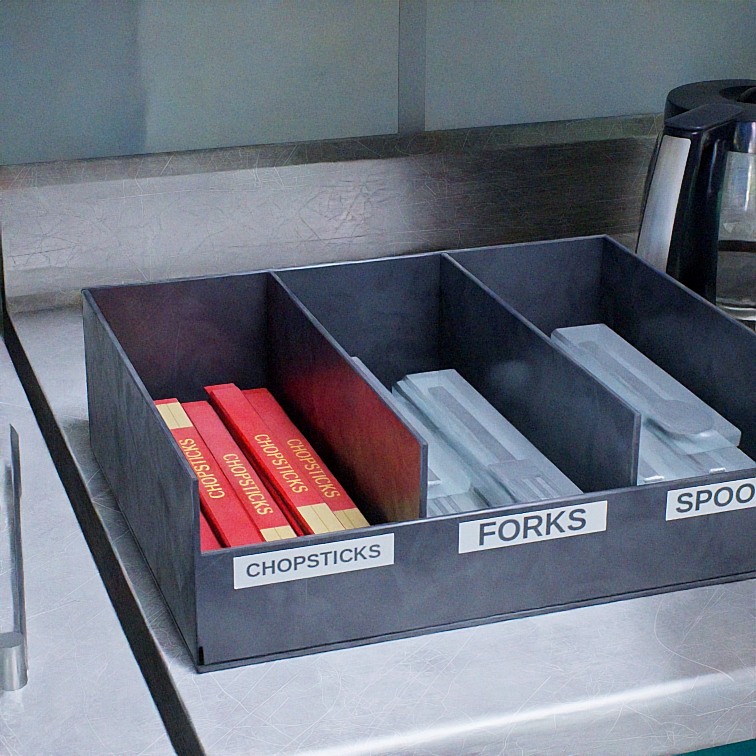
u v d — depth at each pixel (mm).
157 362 1046
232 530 868
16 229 1257
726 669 828
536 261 1106
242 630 819
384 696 804
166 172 1281
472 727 785
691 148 1149
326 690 808
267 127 1324
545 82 1386
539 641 849
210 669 821
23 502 985
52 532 951
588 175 1394
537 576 863
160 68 1281
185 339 1047
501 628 861
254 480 934
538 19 1365
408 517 850
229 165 1296
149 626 861
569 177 1389
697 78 1429
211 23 1281
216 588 806
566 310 1126
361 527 823
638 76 1411
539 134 1375
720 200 1192
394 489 865
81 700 799
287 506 902
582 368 907
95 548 992
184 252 1305
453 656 836
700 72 1428
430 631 854
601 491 861
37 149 1272
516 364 988
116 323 1029
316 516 882
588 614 874
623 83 1409
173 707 816
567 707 799
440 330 1098
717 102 1219
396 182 1341
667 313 1046
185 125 1302
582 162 1388
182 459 801
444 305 1086
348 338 1082
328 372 950
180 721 803
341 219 1337
